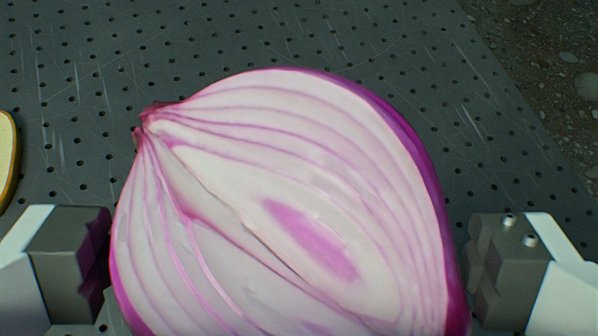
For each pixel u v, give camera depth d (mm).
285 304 97
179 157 109
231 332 89
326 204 97
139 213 98
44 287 90
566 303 86
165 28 546
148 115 111
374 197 93
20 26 525
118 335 371
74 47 515
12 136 438
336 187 96
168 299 88
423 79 532
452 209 452
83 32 527
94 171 442
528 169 482
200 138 106
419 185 89
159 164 107
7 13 533
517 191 468
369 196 94
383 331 99
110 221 104
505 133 503
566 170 485
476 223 100
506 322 95
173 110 109
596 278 83
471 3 1819
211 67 516
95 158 449
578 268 85
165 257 94
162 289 89
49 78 491
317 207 99
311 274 102
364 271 97
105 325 377
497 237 93
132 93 490
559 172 483
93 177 438
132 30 534
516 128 508
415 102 514
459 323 97
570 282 84
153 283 89
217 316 89
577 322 85
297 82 95
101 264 101
